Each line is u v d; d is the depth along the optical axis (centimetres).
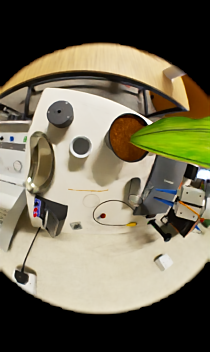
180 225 41.2
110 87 73.6
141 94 82.2
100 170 31.7
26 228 32.5
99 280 21.2
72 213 35.3
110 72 21.4
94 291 15.9
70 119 20.0
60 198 31.9
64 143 25.9
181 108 37.5
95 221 39.6
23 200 35.0
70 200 33.1
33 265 18.0
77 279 19.8
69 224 37.1
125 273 25.3
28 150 23.4
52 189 30.0
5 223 18.6
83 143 27.0
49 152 25.4
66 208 31.5
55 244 32.3
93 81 66.9
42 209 29.1
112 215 40.6
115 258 33.2
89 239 41.7
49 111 16.9
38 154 24.4
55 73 17.5
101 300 12.2
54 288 12.9
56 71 16.6
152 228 59.8
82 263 27.6
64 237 38.1
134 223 45.2
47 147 24.7
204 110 32.6
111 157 30.9
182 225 39.8
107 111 25.0
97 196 35.0
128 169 34.1
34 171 25.2
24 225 33.4
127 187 36.8
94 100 22.7
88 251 34.5
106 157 30.6
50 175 27.2
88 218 38.1
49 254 26.3
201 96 23.6
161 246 41.7
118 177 34.2
